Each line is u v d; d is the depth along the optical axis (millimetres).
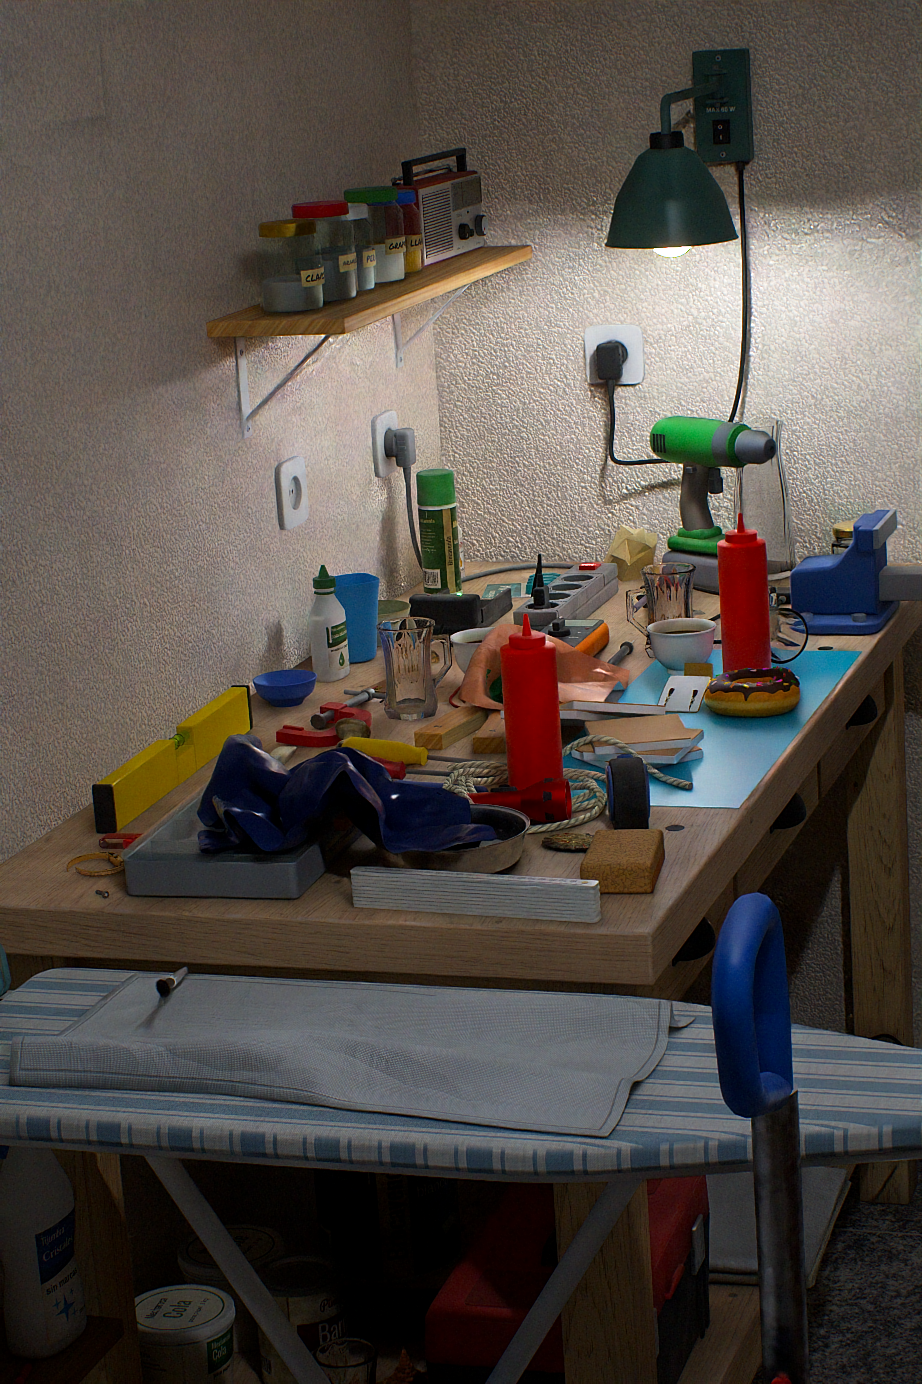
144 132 3197
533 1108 2218
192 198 3321
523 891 2601
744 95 3854
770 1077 1987
